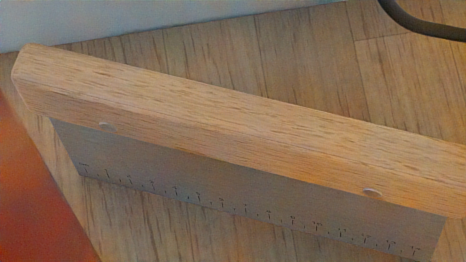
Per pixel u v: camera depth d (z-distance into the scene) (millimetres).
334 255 447
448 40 484
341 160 347
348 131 348
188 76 484
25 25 478
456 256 444
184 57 488
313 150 347
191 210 458
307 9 495
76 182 466
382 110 472
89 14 478
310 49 486
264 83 480
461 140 465
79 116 376
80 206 461
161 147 405
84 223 458
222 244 451
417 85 476
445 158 343
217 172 413
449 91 474
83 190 464
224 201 443
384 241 432
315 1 496
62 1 465
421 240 419
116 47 491
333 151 346
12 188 175
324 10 494
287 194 413
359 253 447
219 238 452
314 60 484
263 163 368
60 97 364
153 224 456
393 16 432
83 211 460
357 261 445
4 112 178
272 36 490
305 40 488
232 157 371
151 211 459
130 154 422
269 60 485
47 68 362
